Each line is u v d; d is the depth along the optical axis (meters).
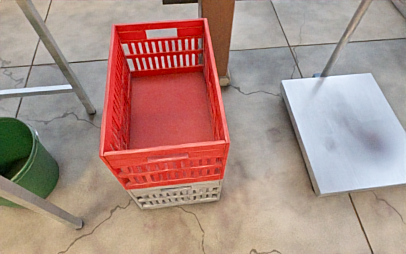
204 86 1.115
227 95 1.452
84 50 1.607
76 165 1.218
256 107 1.415
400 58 1.637
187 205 1.136
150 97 1.079
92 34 1.683
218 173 0.877
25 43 1.627
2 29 1.688
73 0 1.863
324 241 1.072
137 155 0.673
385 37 1.736
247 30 1.737
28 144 1.168
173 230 1.081
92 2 1.855
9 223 1.078
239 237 1.073
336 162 1.145
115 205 1.128
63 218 0.926
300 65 1.584
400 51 1.670
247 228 1.092
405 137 1.218
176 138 0.983
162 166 0.762
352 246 1.064
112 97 0.790
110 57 0.827
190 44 1.026
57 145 1.269
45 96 1.419
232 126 1.349
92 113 1.355
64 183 1.172
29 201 0.743
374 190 1.189
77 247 1.038
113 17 1.775
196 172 0.835
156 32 1.706
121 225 1.086
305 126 1.237
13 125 1.061
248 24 1.769
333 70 1.569
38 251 1.027
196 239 1.065
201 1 1.048
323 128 1.234
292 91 1.345
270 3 1.897
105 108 0.726
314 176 1.113
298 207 1.142
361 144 1.194
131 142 0.969
